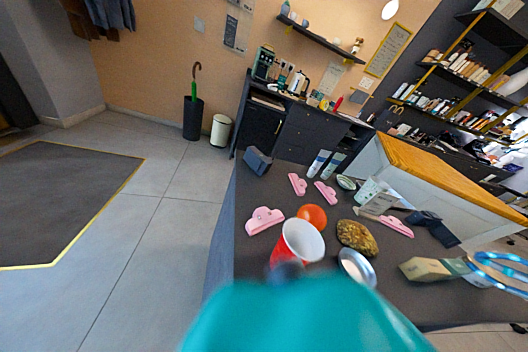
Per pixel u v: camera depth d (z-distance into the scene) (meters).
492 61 2.204
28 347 0.671
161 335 0.765
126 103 1.894
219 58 1.740
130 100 1.880
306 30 1.561
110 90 1.807
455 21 1.874
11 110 1.272
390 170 1.054
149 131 1.866
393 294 0.394
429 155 1.724
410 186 1.046
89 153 1.367
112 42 1.590
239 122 1.713
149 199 1.225
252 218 0.387
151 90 1.843
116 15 1.299
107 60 1.661
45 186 1.081
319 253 0.278
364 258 0.407
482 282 0.513
